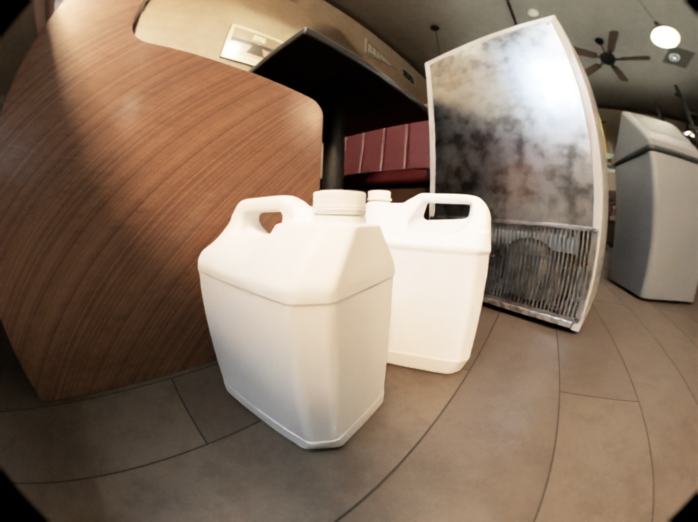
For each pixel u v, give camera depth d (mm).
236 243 240
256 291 161
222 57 1016
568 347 335
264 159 352
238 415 217
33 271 108
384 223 329
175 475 105
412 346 321
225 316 200
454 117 585
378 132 1565
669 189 352
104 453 83
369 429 216
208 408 217
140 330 231
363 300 185
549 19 240
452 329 295
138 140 200
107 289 196
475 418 218
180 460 127
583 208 349
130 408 168
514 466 132
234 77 272
